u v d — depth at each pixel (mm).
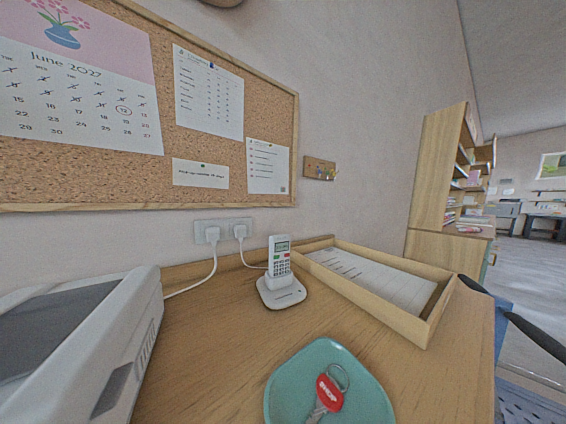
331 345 180
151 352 178
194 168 312
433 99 1157
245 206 382
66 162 220
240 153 362
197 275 340
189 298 275
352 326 217
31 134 201
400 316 203
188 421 123
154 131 269
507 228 3632
